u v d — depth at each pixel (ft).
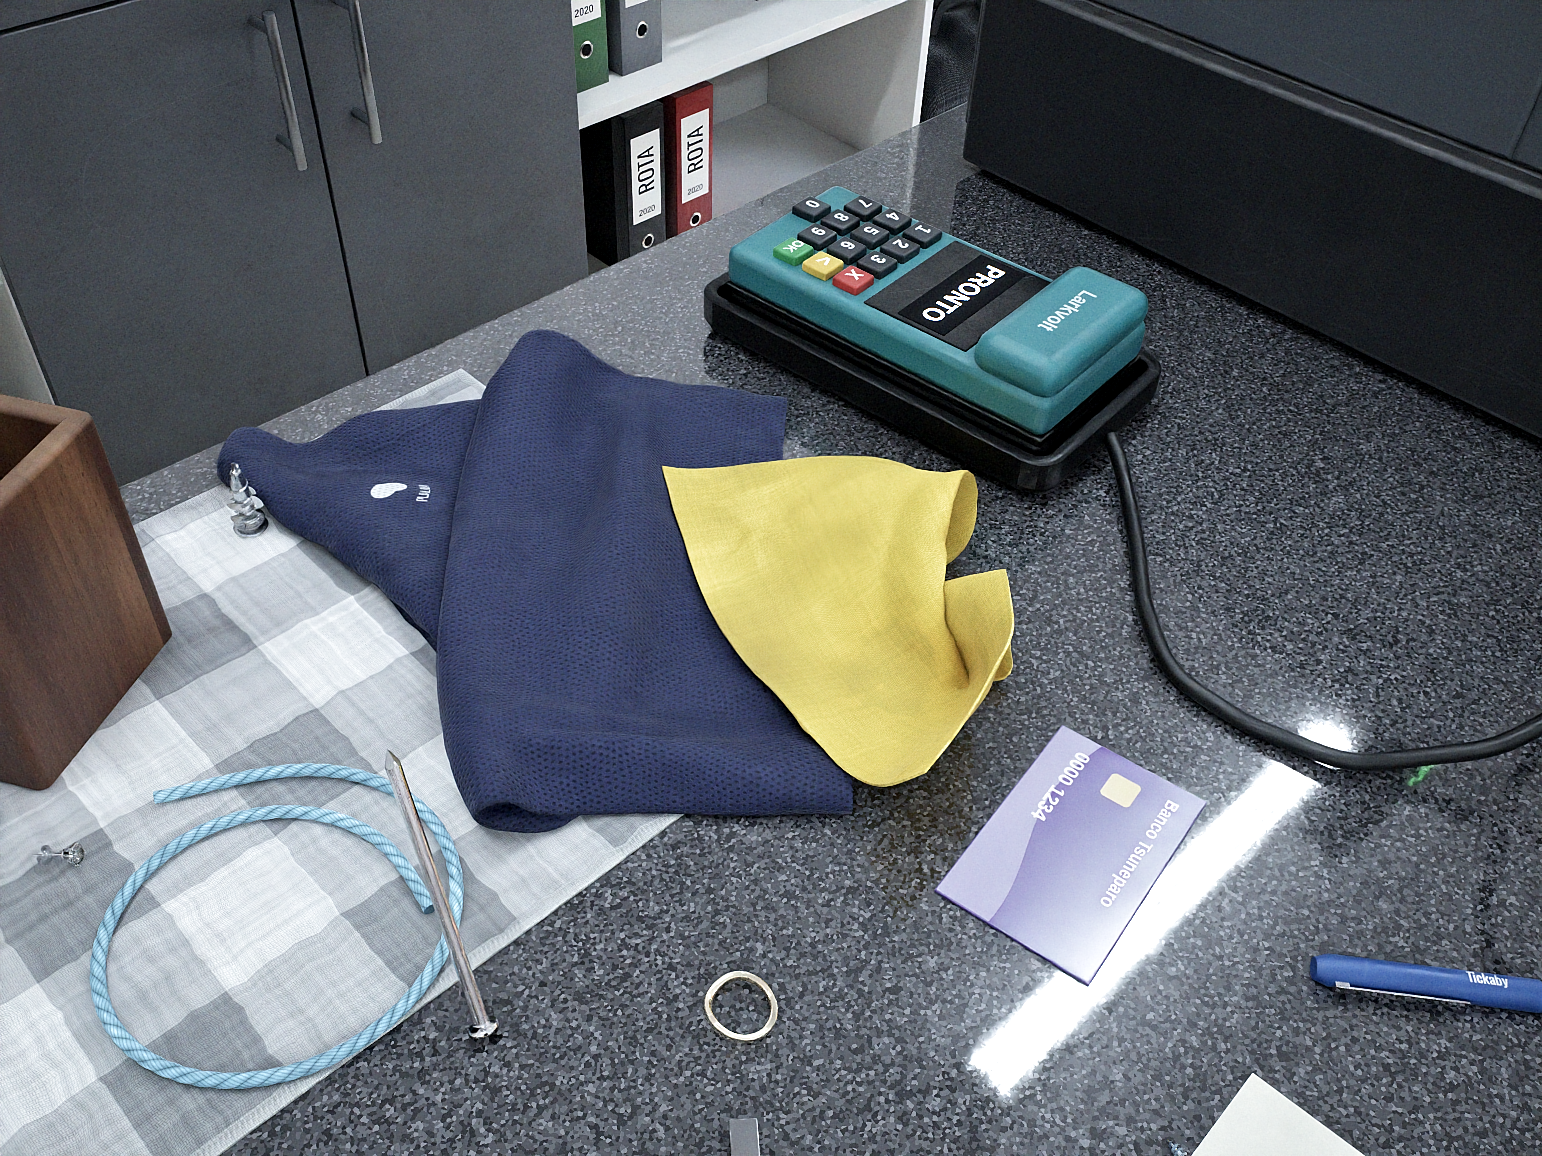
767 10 7.014
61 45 4.512
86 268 4.942
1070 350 1.869
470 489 1.859
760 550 1.799
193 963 1.412
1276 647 1.761
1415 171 1.984
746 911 1.473
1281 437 2.058
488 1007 1.390
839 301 2.021
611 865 1.504
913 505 1.716
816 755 1.573
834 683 1.675
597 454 1.952
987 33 2.402
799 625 1.724
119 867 1.487
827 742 1.586
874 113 8.000
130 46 4.657
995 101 2.455
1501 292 1.976
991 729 1.655
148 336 5.236
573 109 6.049
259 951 1.422
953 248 2.117
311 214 5.437
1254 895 1.505
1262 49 2.105
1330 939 1.470
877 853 1.528
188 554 1.820
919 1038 1.378
